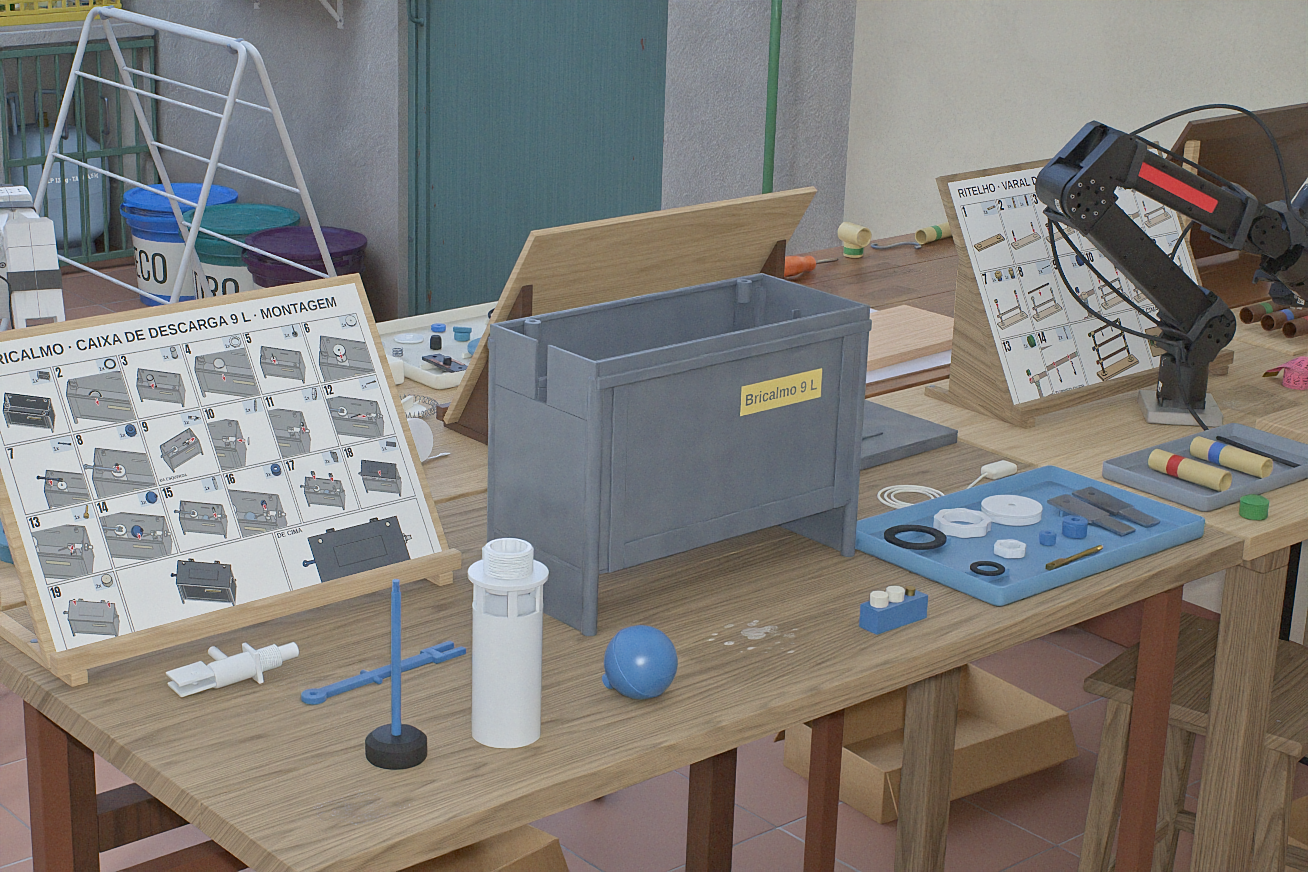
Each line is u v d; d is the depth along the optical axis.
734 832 3.481
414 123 5.682
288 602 2.153
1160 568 2.380
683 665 2.106
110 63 6.652
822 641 2.169
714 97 4.785
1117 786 3.003
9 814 3.461
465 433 2.718
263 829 1.783
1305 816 3.424
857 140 4.493
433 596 2.244
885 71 4.402
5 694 3.861
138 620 2.078
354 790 1.850
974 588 2.280
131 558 2.091
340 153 5.906
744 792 3.607
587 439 2.104
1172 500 2.575
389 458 2.283
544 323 2.232
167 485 2.133
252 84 6.172
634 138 5.078
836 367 2.294
